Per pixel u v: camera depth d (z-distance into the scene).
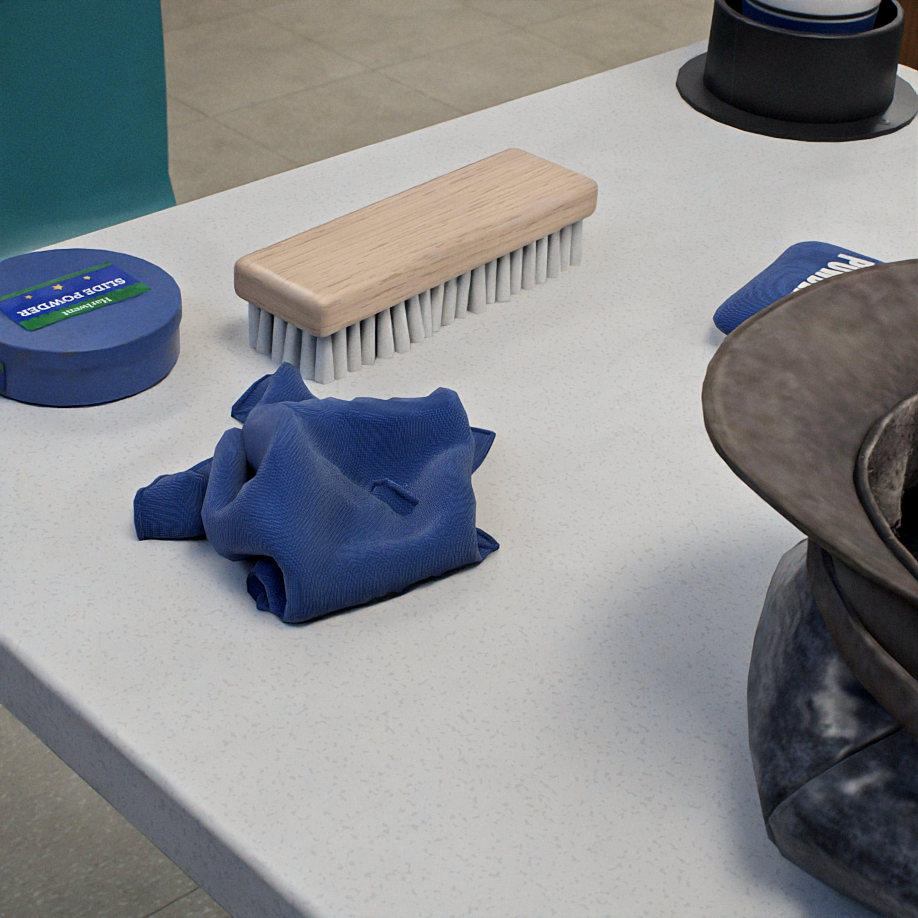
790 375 0.597
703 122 1.039
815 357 0.607
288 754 0.611
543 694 0.641
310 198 0.940
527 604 0.681
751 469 0.554
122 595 0.674
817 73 1.020
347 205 0.936
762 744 0.575
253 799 0.594
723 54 1.044
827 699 0.571
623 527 0.723
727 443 0.561
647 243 0.917
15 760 1.709
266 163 2.751
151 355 0.780
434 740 0.620
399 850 0.578
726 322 0.828
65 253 0.825
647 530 0.722
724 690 0.647
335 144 2.815
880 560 0.538
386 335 0.812
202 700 0.631
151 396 0.783
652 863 0.579
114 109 1.511
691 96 1.059
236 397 0.786
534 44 3.175
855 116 1.037
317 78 3.015
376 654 0.654
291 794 0.596
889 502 0.622
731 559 0.709
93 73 1.497
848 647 0.549
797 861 0.561
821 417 0.588
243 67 3.037
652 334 0.845
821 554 0.568
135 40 1.504
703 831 0.591
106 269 0.813
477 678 0.646
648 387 0.807
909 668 0.555
